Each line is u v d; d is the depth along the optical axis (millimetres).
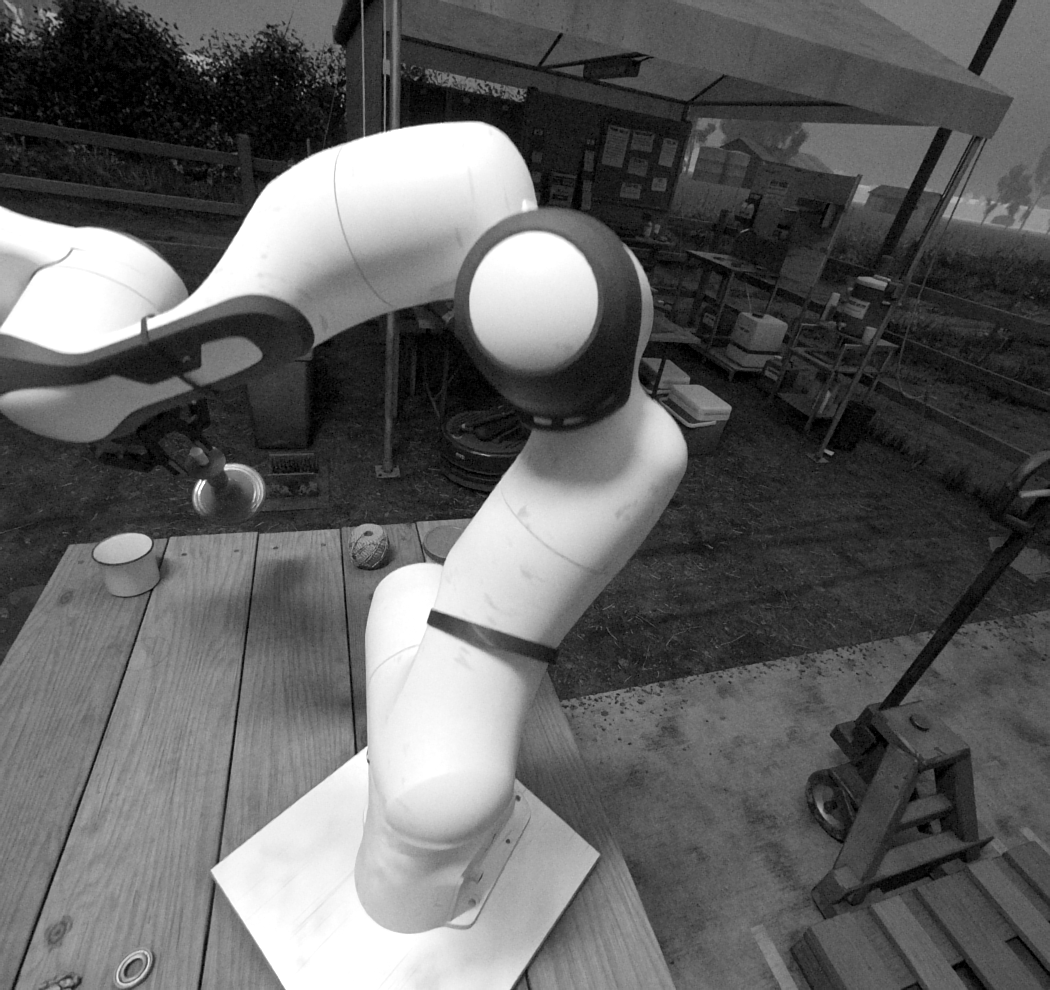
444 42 4215
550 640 402
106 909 597
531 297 271
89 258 427
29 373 381
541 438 363
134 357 375
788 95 3973
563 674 1951
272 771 739
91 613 907
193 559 1043
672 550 2674
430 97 3900
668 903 1389
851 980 1196
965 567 2947
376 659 460
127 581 925
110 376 386
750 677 2060
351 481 2752
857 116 3475
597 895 674
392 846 538
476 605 387
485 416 2698
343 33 3411
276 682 852
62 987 539
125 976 551
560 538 359
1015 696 2188
